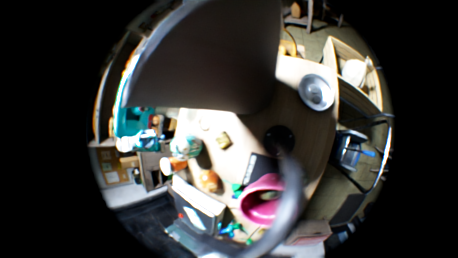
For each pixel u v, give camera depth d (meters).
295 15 0.658
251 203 0.222
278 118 0.280
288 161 0.064
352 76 0.265
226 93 0.109
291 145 0.255
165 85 0.053
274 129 0.274
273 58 0.099
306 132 0.250
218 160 0.347
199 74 0.061
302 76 0.231
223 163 0.339
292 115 0.266
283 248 0.514
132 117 0.373
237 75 0.086
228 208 0.330
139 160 0.857
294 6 0.461
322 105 0.224
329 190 0.815
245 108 0.207
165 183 1.363
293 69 0.261
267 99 0.236
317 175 0.228
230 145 0.331
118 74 0.425
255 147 0.302
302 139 0.254
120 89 0.208
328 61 0.365
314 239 0.382
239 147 0.320
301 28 0.924
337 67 0.393
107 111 0.415
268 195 0.200
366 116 0.311
